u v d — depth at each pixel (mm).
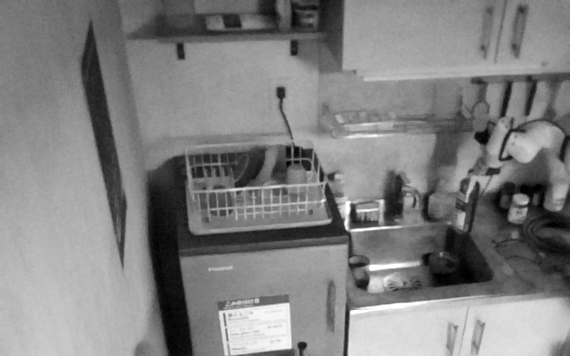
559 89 2424
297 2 2007
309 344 2205
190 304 2010
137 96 2187
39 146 786
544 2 1901
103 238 1198
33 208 727
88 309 980
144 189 2183
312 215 2040
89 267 1026
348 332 2241
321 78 2260
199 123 2283
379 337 2273
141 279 1775
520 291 2268
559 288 2290
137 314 1594
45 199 787
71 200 943
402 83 2326
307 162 2303
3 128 646
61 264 834
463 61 1965
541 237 2479
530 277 2330
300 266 2000
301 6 1991
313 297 2084
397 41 1891
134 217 1772
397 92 2344
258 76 2221
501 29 1927
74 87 1070
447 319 2281
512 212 2555
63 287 831
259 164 2046
